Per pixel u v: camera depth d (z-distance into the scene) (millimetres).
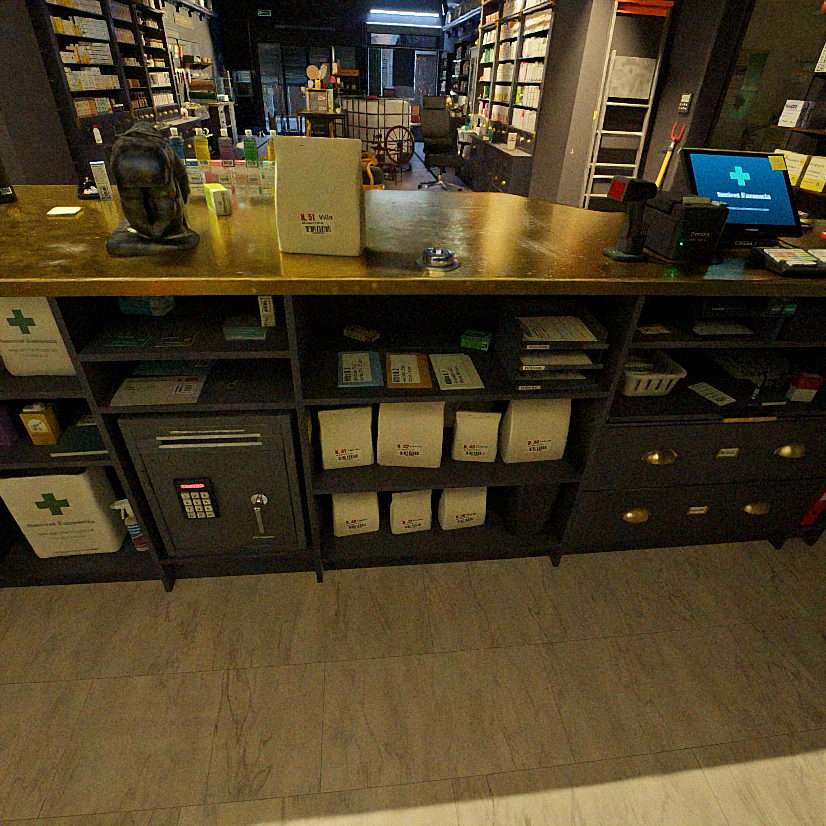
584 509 1597
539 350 1376
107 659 1411
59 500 1435
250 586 1640
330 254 1170
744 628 1581
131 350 1129
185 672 1393
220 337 1201
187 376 1313
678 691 1405
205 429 1276
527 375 1381
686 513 1665
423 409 1431
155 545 1493
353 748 1253
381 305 1601
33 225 1298
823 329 1304
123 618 1521
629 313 1219
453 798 1171
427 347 1501
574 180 4112
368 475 1481
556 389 1332
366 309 1603
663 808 1167
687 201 1233
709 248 1260
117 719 1280
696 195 1312
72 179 4251
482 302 1634
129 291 1014
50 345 1159
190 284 1020
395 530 1690
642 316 1394
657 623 1586
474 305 1637
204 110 9152
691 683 1425
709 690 1410
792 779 1223
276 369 1375
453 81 10831
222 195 1428
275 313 1270
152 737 1249
